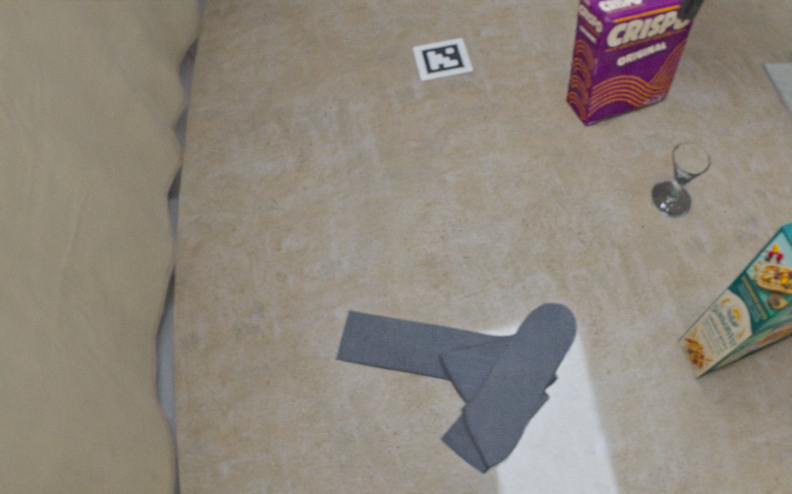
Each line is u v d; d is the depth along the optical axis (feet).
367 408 2.234
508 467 2.149
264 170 2.642
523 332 2.296
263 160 2.664
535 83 2.800
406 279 2.423
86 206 1.809
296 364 2.300
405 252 2.467
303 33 2.988
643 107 2.744
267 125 2.744
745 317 1.725
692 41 2.930
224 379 2.280
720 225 2.501
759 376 2.253
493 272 2.428
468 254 2.459
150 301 2.285
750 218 2.514
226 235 2.520
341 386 2.266
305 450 2.178
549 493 2.113
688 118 2.721
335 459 2.165
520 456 2.163
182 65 3.219
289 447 2.182
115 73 2.028
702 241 2.472
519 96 2.769
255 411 2.233
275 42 2.971
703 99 2.769
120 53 2.169
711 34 2.957
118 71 2.051
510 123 2.707
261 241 2.503
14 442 1.257
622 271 2.423
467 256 2.456
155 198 2.434
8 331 1.350
